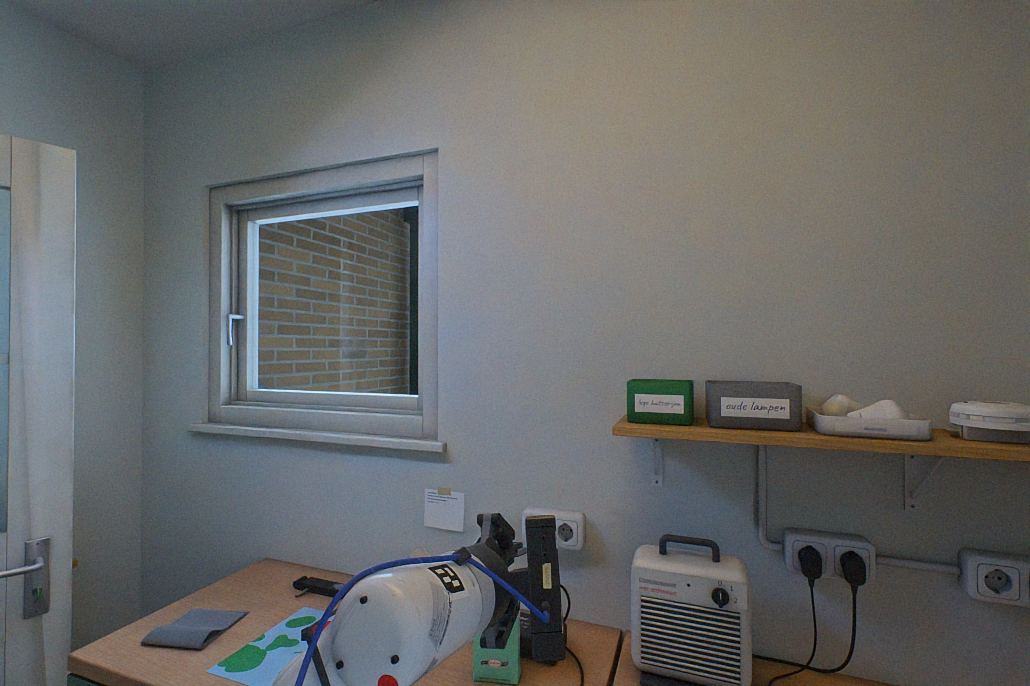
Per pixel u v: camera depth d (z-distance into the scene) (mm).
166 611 1181
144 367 1692
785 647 992
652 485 1082
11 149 1106
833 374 967
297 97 1461
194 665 980
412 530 1305
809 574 920
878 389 940
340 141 1402
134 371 1671
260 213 1609
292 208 1561
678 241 1072
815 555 918
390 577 332
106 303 1593
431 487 1286
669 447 1075
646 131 1099
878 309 941
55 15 1427
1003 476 873
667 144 1083
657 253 1088
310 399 1528
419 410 1388
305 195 1510
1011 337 871
